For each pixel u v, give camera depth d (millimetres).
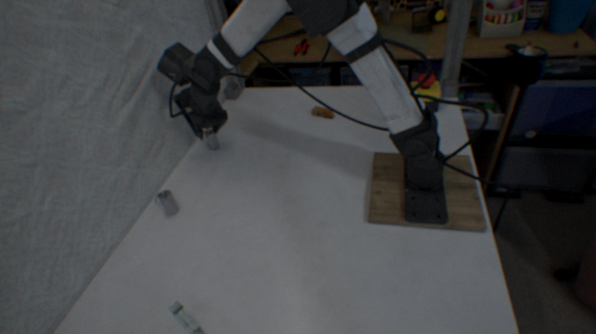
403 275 522
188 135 864
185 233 648
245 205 685
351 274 535
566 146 1392
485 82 1490
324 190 689
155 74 731
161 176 766
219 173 777
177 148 820
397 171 680
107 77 606
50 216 514
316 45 1440
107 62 605
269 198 692
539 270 1339
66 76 529
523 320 1205
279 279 545
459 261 528
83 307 553
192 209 697
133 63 666
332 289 520
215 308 521
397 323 468
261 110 976
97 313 541
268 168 767
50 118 507
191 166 812
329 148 795
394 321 471
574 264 1340
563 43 1155
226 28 544
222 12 927
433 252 546
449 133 779
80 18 548
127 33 648
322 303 505
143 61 693
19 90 462
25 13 465
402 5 1649
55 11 507
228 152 836
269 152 814
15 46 455
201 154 845
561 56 1128
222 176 767
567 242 1417
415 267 530
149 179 727
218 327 497
